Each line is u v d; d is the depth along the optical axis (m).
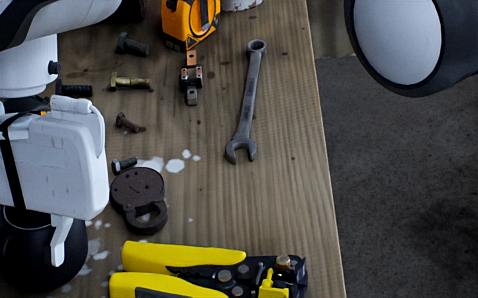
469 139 2.952
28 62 1.111
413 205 2.772
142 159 1.379
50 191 1.140
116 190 1.314
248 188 1.323
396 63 0.786
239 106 1.447
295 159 1.357
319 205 1.291
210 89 1.480
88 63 1.548
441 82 0.789
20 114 1.162
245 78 1.493
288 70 1.500
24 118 1.162
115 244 1.266
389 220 2.738
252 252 1.240
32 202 1.150
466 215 2.730
